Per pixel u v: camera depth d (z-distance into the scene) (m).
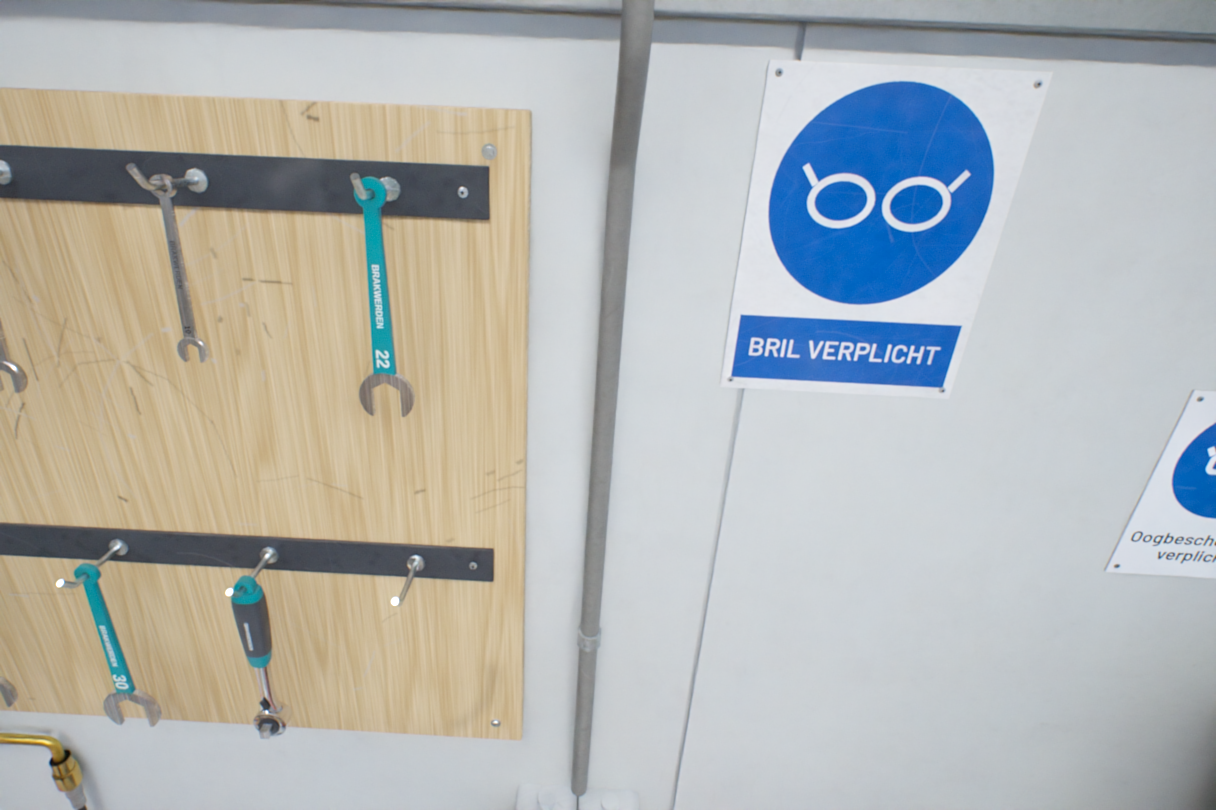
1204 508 0.597
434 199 0.484
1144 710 0.710
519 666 0.689
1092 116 0.466
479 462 0.584
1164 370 0.545
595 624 0.657
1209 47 0.445
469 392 0.555
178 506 0.615
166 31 0.461
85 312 0.535
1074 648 0.676
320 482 0.599
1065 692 0.703
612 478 0.608
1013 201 0.492
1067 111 0.465
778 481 0.603
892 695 0.714
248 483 0.602
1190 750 0.734
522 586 0.643
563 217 0.508
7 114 0.471
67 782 0.782
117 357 0.551
